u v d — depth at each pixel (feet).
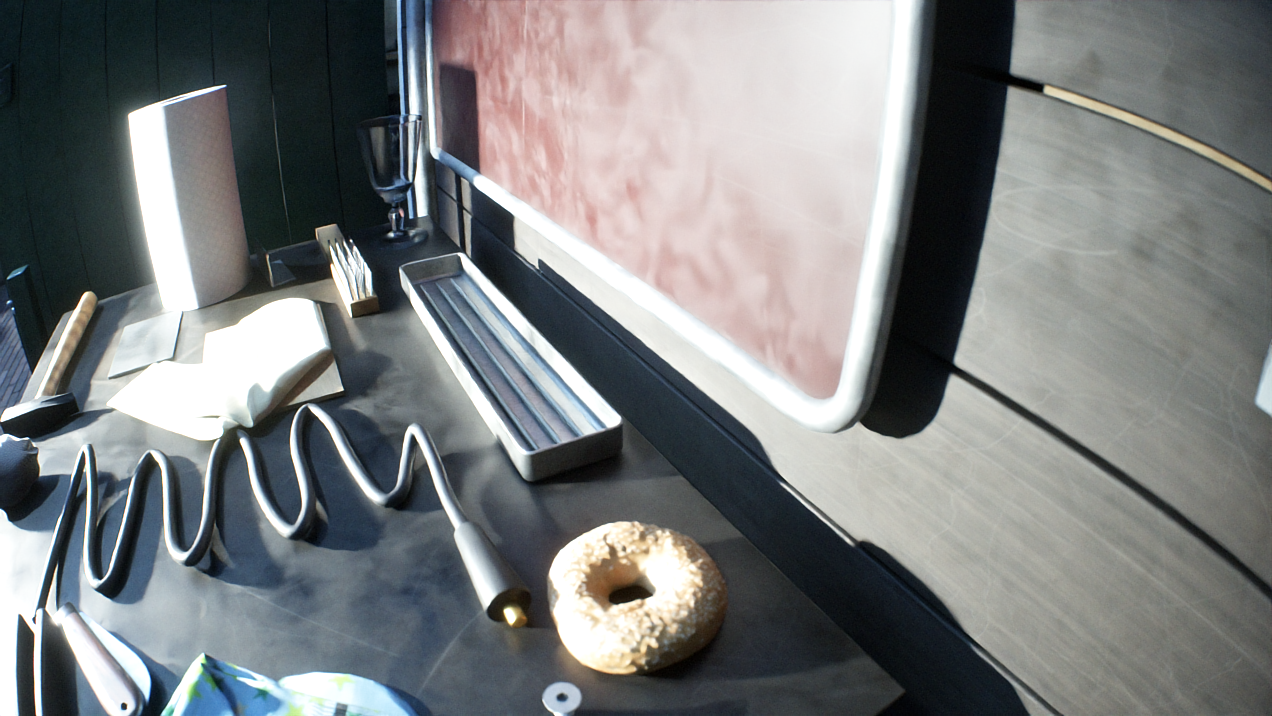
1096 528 0.724
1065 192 0.678
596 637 0.889
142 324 1.825
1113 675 0.693
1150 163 0.555
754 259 1.093
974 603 0.952
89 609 0.827
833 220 0.912
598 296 1.930
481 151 2.201
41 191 2.530
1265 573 0.451
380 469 1.300
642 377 1.813
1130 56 0.528
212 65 2.968
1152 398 0.622
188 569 0.984
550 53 1.557
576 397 1.528
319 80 3.419
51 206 2.623
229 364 1.612
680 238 1.270
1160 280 0.584
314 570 1.039
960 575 0.973
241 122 3.248
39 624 0.676
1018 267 0.774
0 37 1.741
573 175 1.610
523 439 1.401
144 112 1.565
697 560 1.011
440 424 1.449
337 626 0.938
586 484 1.293
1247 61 0.372
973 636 0.961
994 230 0.794
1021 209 0.746
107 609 0.843
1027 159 0.715
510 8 1.709
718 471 1.586
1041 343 0.768
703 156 1.138
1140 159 0.566
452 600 1.017
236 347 1.679
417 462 1.328
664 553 1.025
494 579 0.972
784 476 1.359
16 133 2.218
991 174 0.773
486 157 2.167
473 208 2.837
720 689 0.885
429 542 1.130
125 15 2.430
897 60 0.700
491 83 1.971
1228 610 0.507
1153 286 0.595
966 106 0.773
